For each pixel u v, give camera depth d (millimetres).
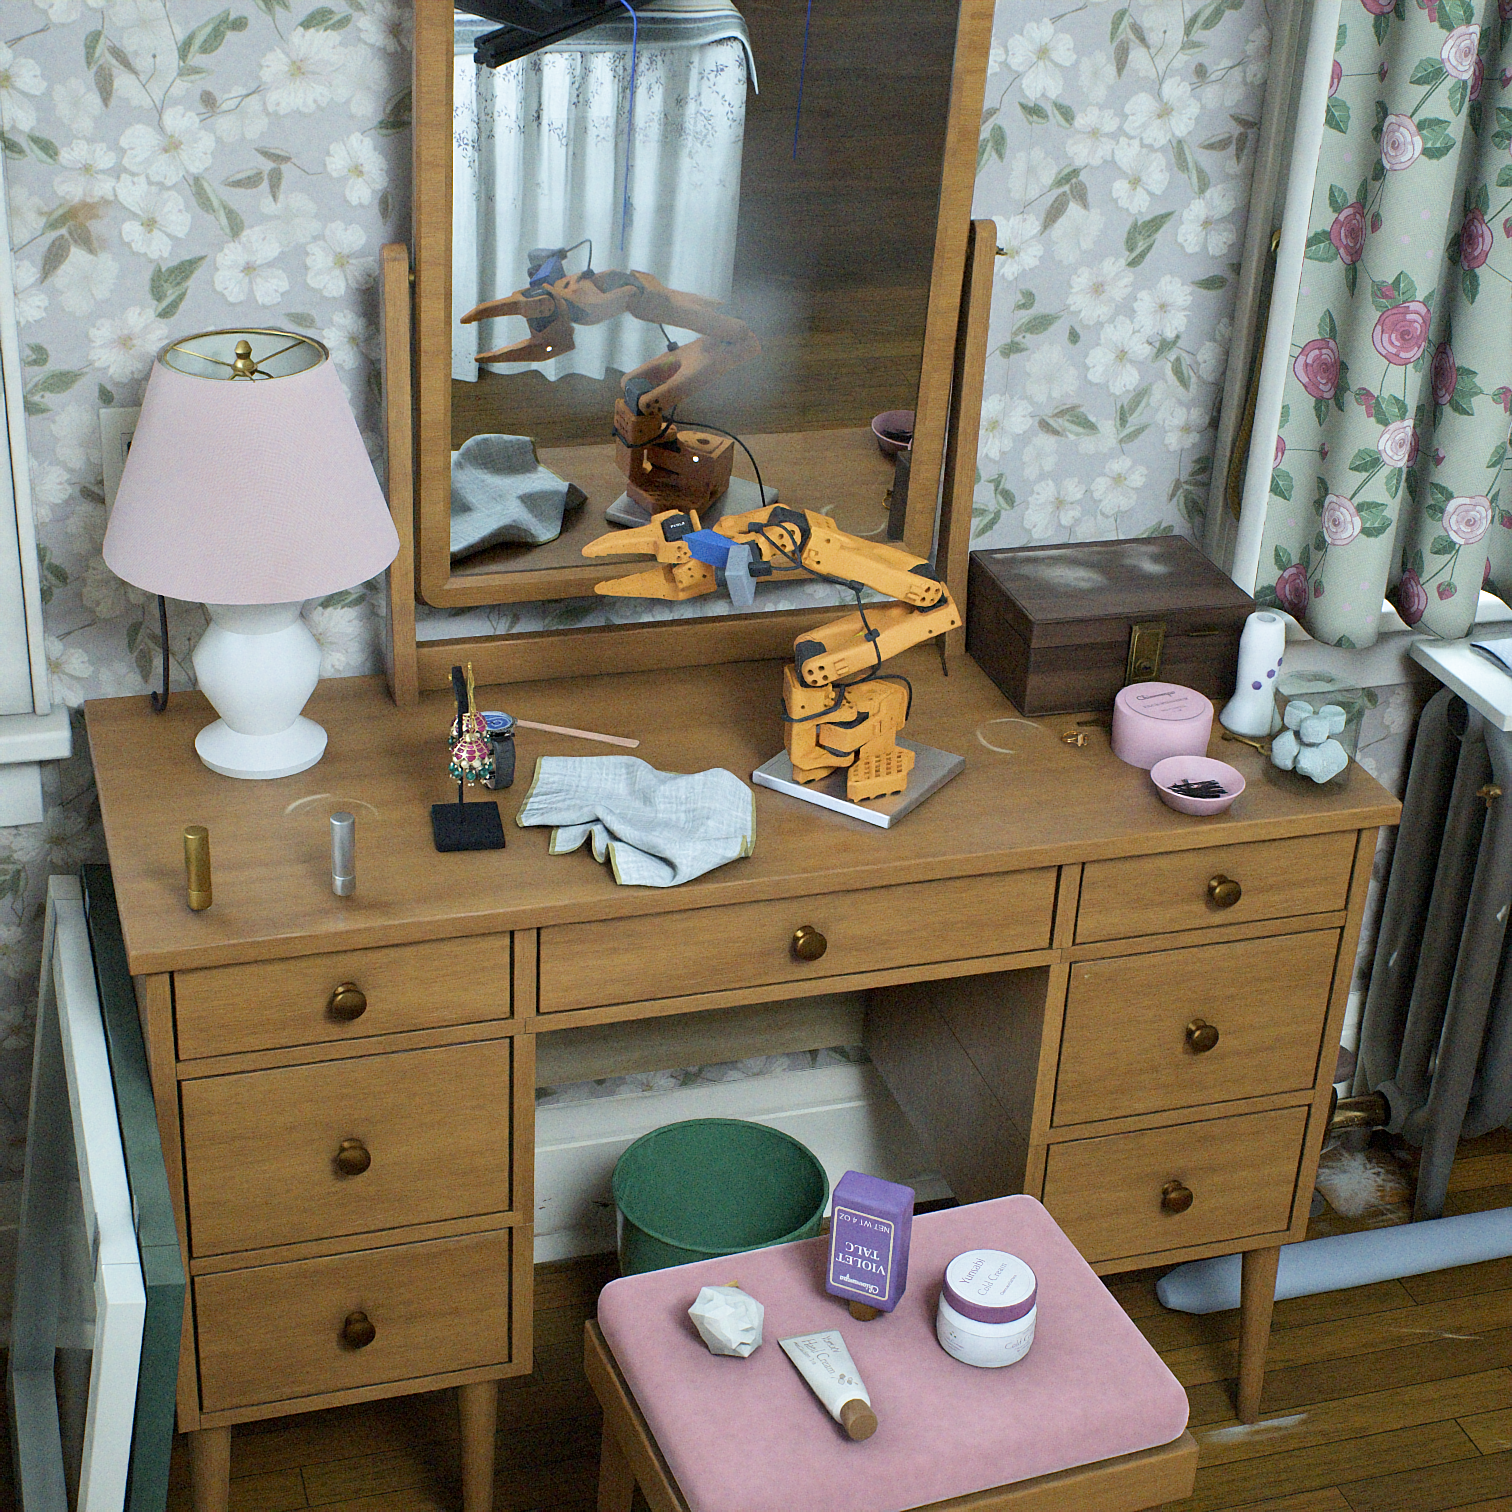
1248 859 2292
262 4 2155
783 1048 2780
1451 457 2406
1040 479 2598
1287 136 2483
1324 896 2339
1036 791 2286
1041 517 2619
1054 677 2404
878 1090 2874
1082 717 2422
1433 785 2831
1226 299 2568
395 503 2296
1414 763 2838
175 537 2079
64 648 2364
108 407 2273
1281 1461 2603
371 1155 2150
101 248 2207
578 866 2129
